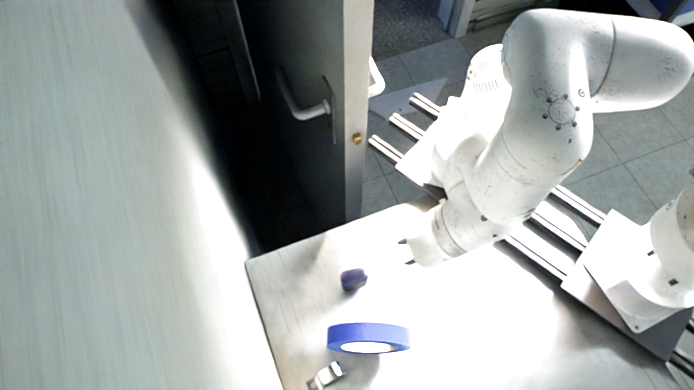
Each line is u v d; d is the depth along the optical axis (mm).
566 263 833
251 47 1699
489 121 559
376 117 2057
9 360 117
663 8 1674
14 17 196
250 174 1935
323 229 1656
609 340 775
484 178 518
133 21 532
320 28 707
